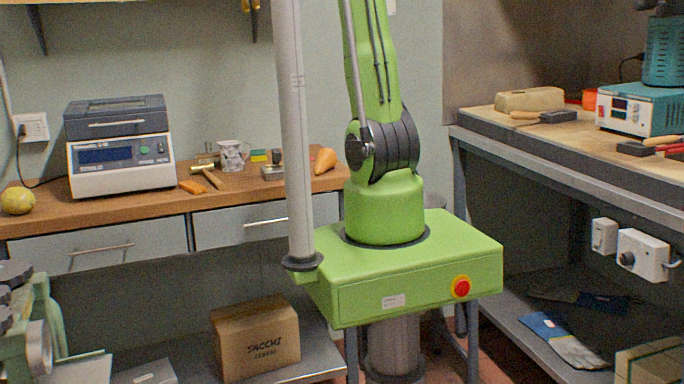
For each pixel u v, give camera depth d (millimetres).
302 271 1263
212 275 2543
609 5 2649
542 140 2089
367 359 1481
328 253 1324
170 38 2292
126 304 2474
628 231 1710
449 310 2903
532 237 2934
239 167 2197
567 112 2263
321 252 1331
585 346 2281
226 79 2379
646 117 1899
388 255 1296
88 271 1928
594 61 2763
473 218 2824
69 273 1898
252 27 2362
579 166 1924
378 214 1319
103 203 1940
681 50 1916
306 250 1274
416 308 1278
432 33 2566
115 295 2454
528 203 2885
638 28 2516
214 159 2261
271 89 2434
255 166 2242
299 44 1180
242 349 2198
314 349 2375
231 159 2179
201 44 2326
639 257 1665
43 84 2217
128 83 2288
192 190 1969
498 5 2612
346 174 2075
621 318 2477
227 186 2030
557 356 2254
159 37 2281
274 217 2033
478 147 2436
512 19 2643
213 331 2285
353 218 1356
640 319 2465
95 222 1878
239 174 2156
